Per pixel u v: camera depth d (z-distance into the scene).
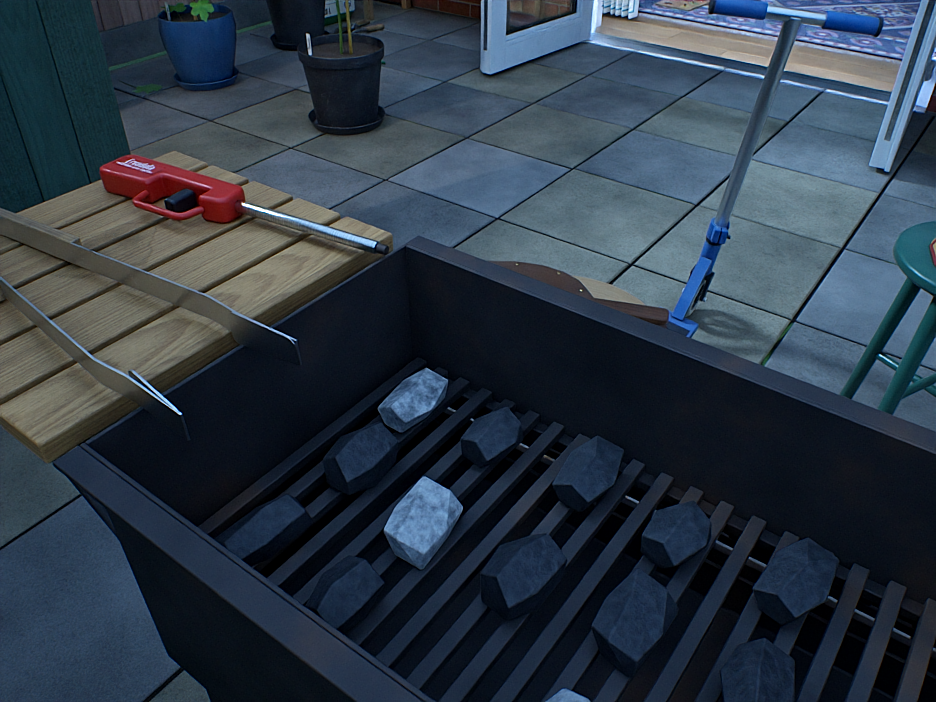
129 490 0.386
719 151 2.845
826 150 2.848
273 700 0.429
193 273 0.558
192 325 0.506
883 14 4.421
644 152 2.818
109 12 3.542
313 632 0.324
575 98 3.265
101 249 0.592
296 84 3.395
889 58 3.756
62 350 0.484
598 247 2.267
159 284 0.513
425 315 0.608
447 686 0.513
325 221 0.622
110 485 0.389
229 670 0.454
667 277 2.148
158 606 0.481
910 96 2.499
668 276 2.150
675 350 0.481
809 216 2.430
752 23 4.216
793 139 2.928
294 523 0.476
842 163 2.757
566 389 0.554
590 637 0.434
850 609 0.448
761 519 0.502
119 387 0.437
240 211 0.614
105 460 0.403
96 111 1.839
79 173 1.876
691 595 0.570
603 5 4.286
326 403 0.574
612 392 0.529
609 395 0.532
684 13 4.367
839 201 2.515
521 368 0.572
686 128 3.009
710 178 2.646
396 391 0.572
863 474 0.442
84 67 1.776
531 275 1.208
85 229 0.610
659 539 0.460
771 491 0.488
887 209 2.474
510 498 0.645
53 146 1.806
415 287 0.599
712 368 0.470
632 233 2.335
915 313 2.003
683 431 0.508
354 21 4.227
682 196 2.534
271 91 3.322
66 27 1.711
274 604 0.335
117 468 0.399
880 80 3.498
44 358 0.478
